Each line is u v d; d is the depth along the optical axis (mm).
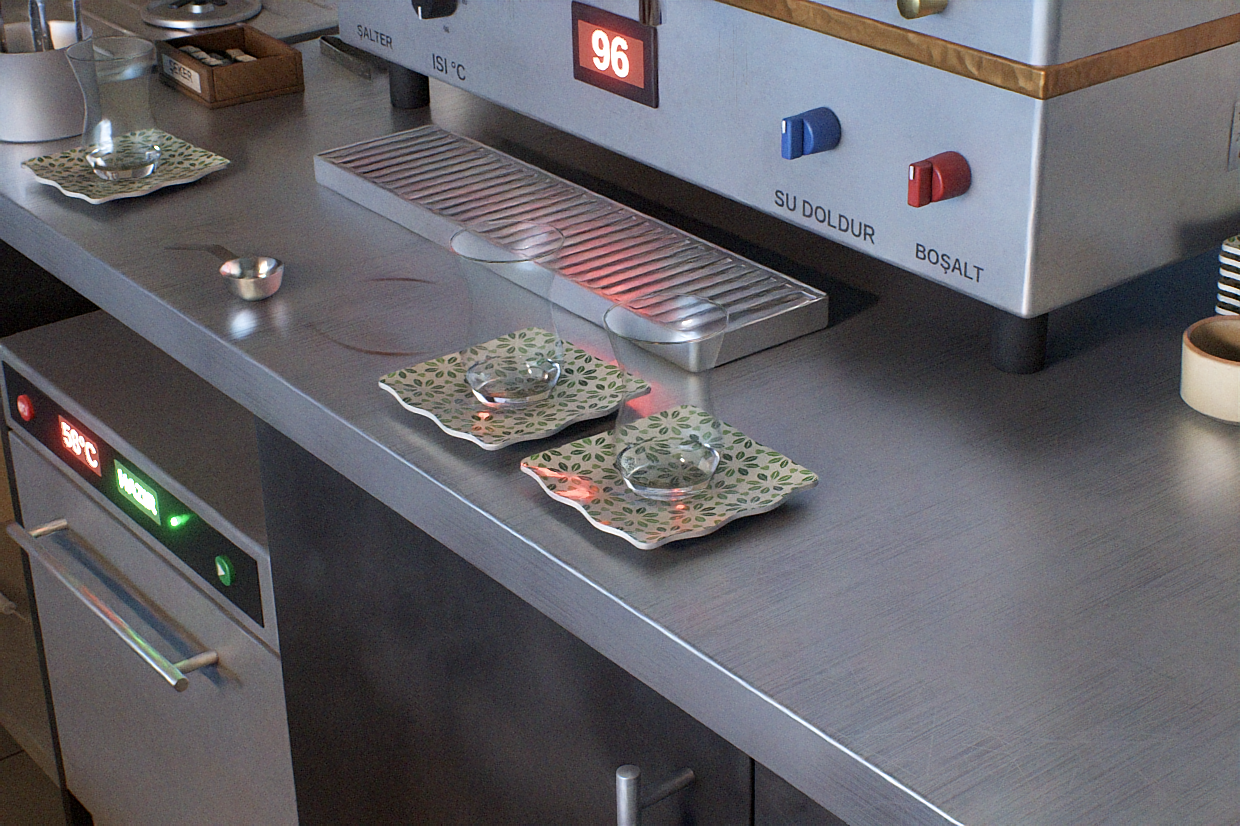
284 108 1712
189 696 1620
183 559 1544
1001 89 1133
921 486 1108
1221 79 1202
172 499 1527
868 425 1174
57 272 1494
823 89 1248
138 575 1634
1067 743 898
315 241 1444
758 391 1216
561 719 1134
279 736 1496
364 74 1777
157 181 1534
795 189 1294
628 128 1415
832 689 939
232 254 1373
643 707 1062
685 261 1343
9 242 1556
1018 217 1150
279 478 1339
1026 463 1129
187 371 1689
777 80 1279
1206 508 1080
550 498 1105
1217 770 879
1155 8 1144
